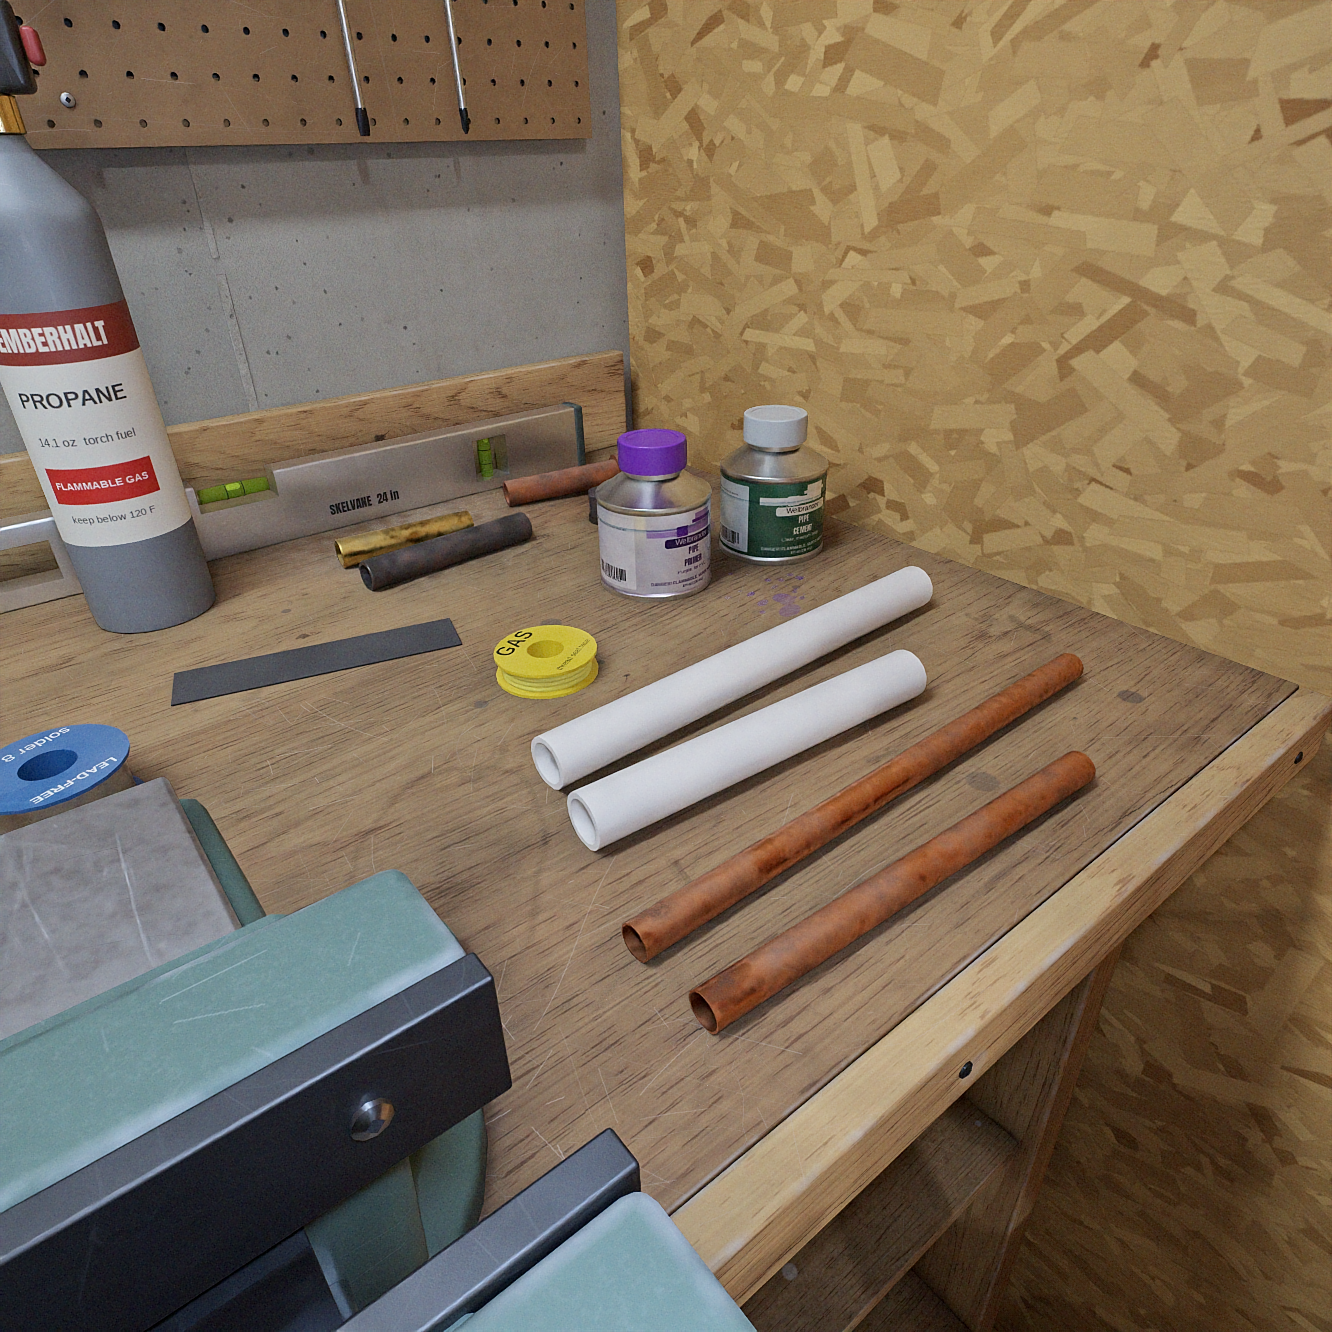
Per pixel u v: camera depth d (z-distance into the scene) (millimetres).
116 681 508
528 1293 98
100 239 480
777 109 646
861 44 578
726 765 395
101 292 482
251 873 369
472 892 356
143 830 243
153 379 640
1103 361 524
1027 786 382
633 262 830
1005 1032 318
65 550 596
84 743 401
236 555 665
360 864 372
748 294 729
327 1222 145
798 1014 303
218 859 244
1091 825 382
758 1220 246
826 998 308
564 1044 295
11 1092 120
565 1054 292
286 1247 132
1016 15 499
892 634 535
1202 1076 633
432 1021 130
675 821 391
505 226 756
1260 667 511
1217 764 418
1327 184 417
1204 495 504
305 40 597
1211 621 524
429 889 359
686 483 565
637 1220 104
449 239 731
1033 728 446
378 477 711
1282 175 429
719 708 464
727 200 713
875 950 326
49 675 516
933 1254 820
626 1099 277
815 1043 293
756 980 299
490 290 770
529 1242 102
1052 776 388
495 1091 146
